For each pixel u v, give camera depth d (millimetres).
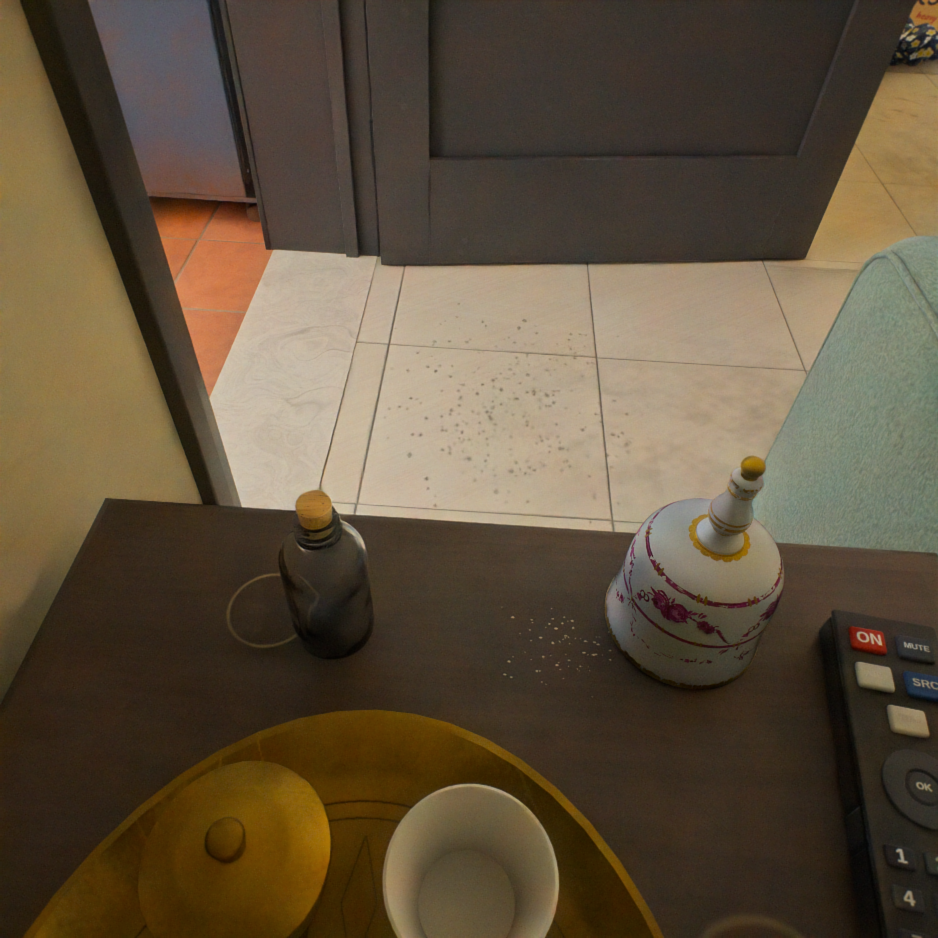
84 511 461
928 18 2644
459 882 296
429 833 286
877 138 2146
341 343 1420
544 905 259
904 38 2452
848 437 615
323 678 361
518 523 1142
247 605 387
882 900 286
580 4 1269
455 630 382
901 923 280
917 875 292
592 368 1401
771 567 333
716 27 1315
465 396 1335
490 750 322
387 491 1176
